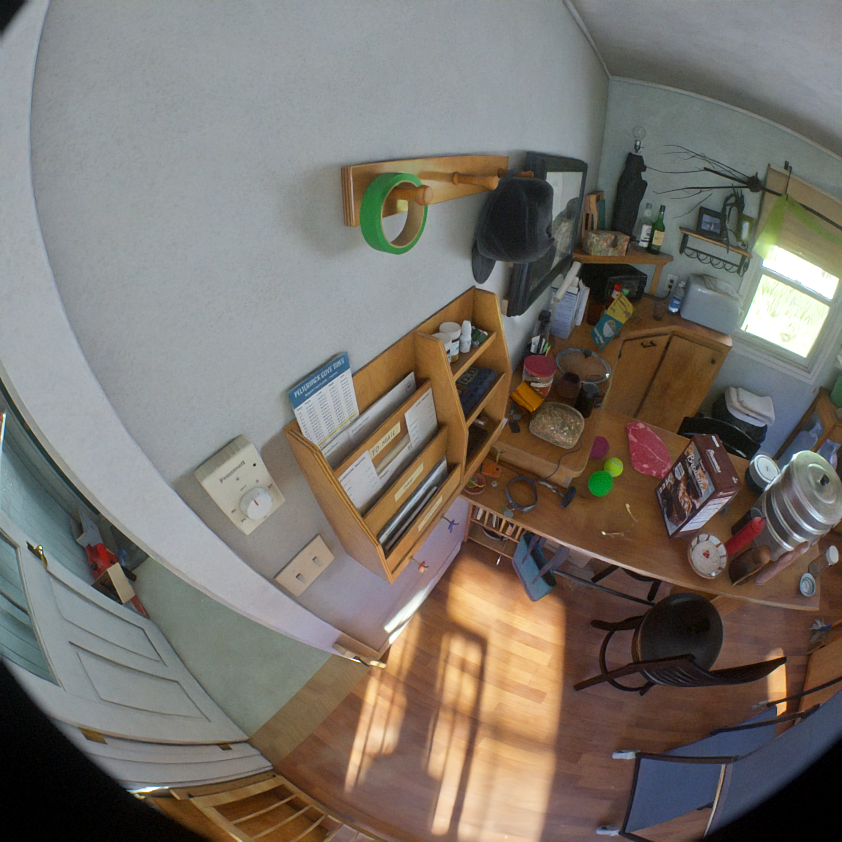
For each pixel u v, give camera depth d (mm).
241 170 231
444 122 446
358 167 327
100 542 1085
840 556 995
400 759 651
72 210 113
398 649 1149
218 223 232
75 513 1037
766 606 1008
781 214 1234
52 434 117
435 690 981
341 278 390
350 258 392
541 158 696
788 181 1103
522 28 518
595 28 828
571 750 656
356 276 412
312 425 411
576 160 1042
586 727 754
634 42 855
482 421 862
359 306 436
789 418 1707
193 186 198
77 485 145
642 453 1069
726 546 706
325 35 226
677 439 1137
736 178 1362
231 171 223
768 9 235
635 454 1069
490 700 938
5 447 562
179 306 223
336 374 426
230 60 168
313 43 221
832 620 624
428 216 502
